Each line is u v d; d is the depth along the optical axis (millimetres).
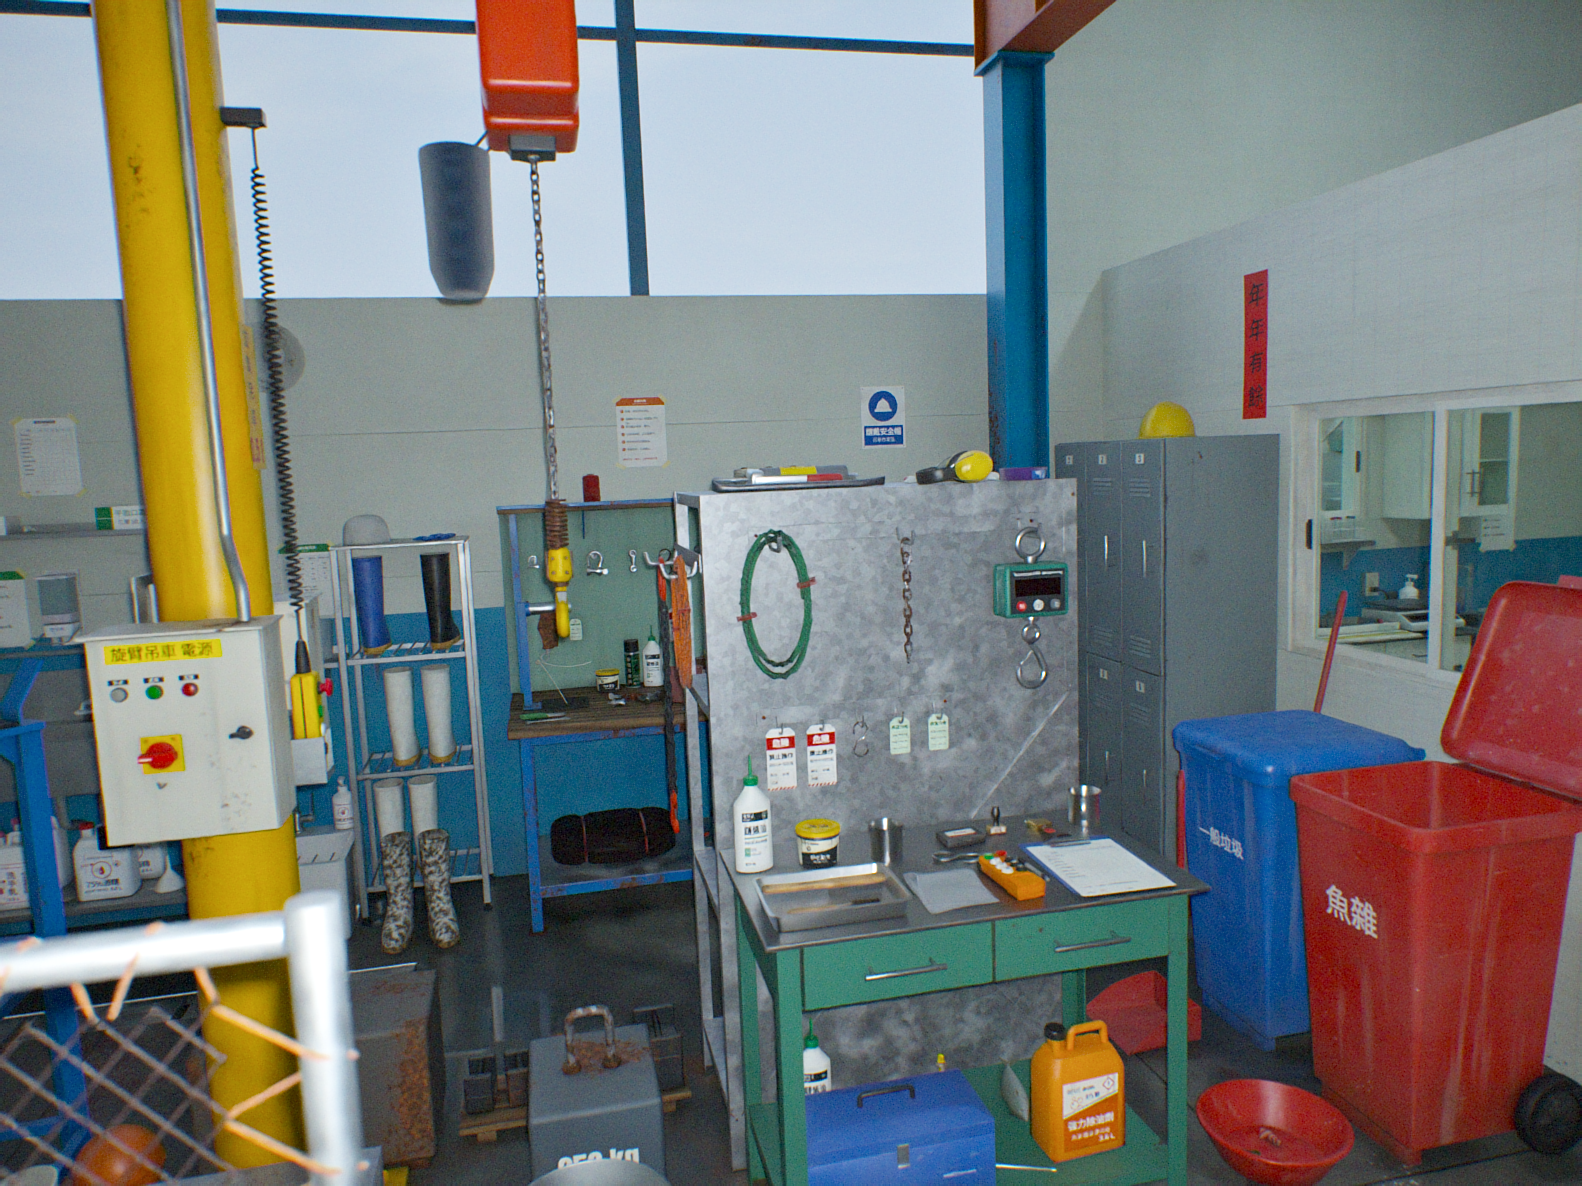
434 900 4232
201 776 2084
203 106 2165
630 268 4731
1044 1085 2438
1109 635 4339
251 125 2235
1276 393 4005
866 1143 2281
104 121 2147
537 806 4746
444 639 4363
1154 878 2344
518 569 4656
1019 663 2785
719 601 2592
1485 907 2567
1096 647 4453
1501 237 3044
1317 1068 2962
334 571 4197
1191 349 4501
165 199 2130
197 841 2281
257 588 2296
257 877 2314
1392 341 3452
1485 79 5513
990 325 4861
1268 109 5262
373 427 4510
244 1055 2333
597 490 4594
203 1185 2155
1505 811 2807
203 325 2160
